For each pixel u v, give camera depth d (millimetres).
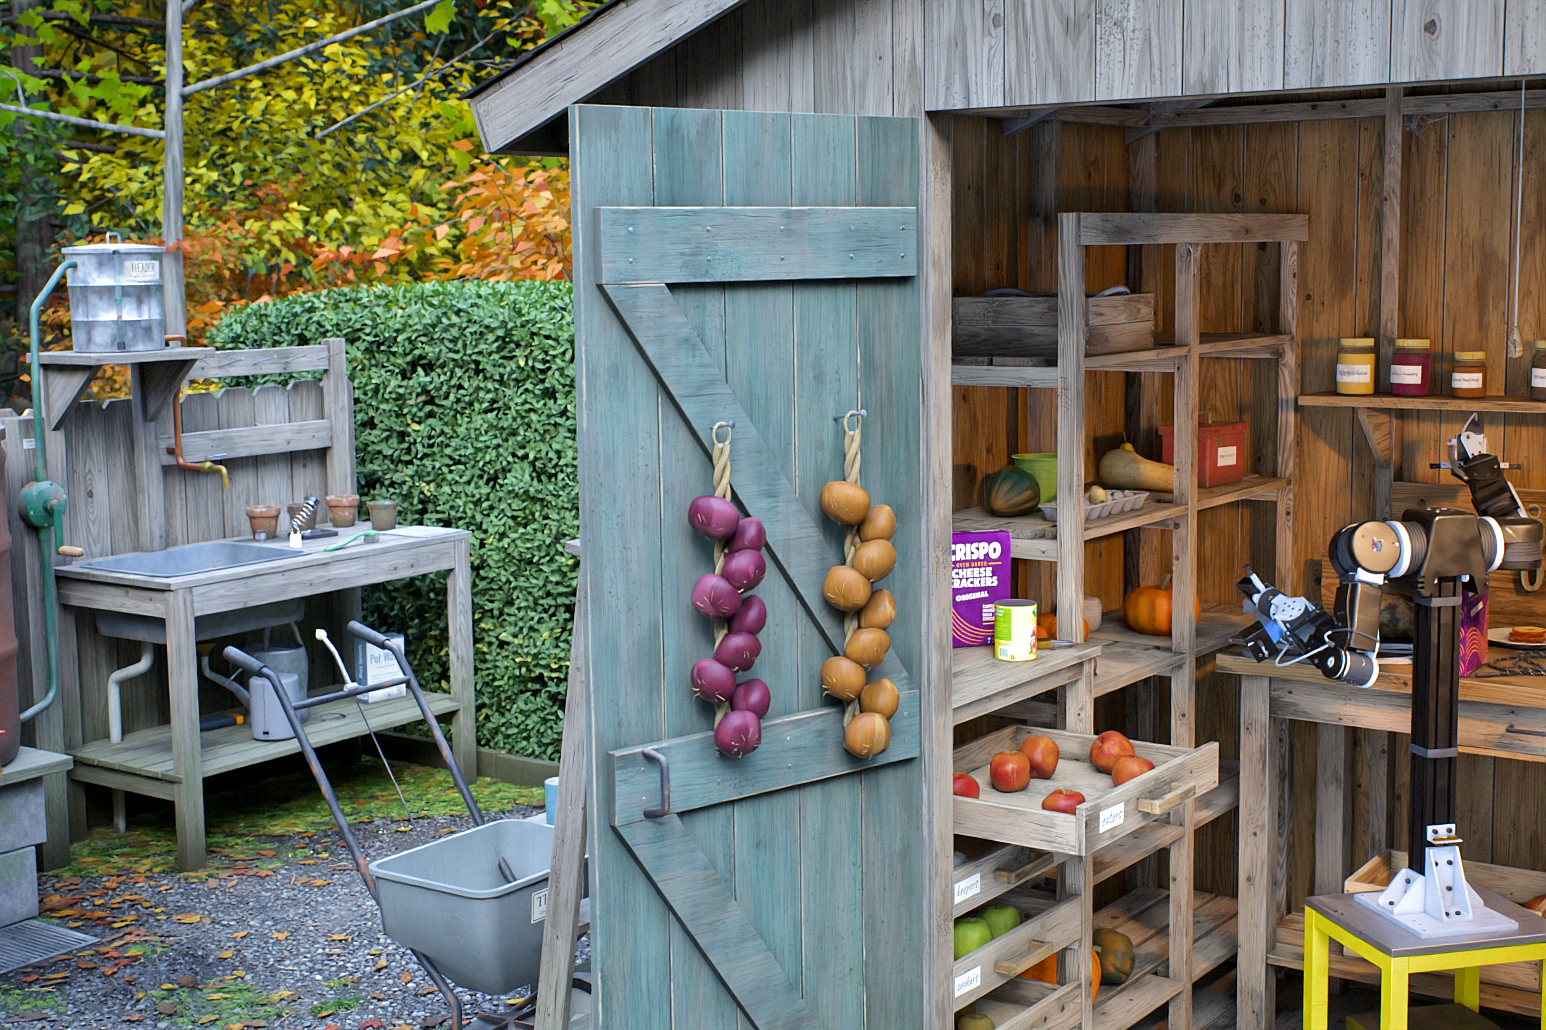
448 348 7098
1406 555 3794
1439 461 4697
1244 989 4481
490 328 6935
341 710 6701
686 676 2857
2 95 16030
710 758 2873
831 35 3173
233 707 6828
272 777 6977
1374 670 3761
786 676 2976
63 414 6063
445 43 40673
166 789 5959
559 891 3784
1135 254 5026
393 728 7354
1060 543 3942
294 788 6827
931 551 3191
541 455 6830
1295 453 4792
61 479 6138
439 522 7281
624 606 2778
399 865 4125
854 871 3098
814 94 3207
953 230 4368
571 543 3647
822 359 2968
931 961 3265
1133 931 4792
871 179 2999
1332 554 3836
